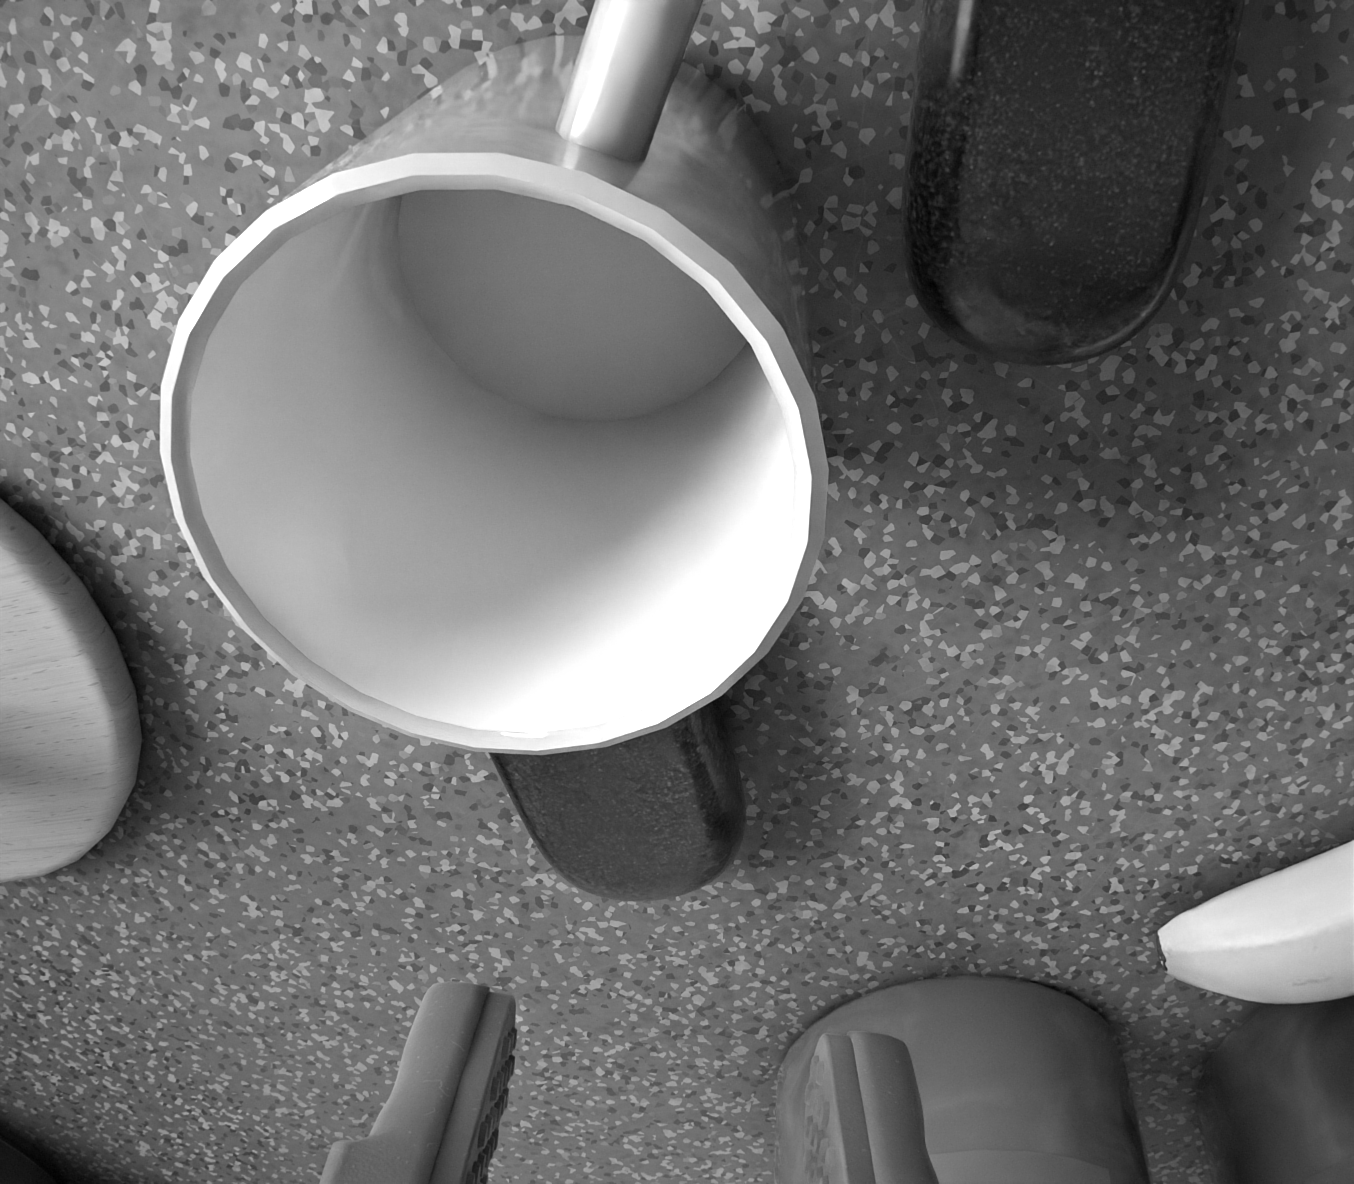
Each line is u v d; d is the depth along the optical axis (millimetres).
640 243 224
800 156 220
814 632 277
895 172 220
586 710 174
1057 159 189
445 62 215
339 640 174
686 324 232
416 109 164
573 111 137
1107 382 240
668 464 222
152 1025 379
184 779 317
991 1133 293
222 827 325
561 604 196
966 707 286
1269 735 285
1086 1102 306
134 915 349
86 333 248
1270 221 219
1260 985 292
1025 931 326
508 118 145
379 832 321
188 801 321
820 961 337
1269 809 297
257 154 226
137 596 285
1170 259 197
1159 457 248
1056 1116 298
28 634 274
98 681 282
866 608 273
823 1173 141
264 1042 378
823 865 317
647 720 169
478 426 232
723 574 179
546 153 133
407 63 215
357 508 193
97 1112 413
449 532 205
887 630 276
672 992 348
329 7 210
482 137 136
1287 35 200
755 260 146
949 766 296
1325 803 295
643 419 242
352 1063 380
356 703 171
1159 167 188
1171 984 335
